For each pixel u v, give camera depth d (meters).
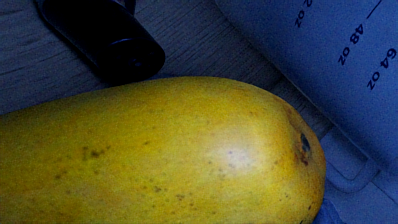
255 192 0.094
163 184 0.086
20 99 0.216
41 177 0.085
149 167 0.085
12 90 0.212
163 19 0.233
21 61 0.205
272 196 0.097
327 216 0.136
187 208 0.089
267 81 0.364
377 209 0.355
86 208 0.086
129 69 0.186
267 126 0.097
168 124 0.087
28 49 0.203
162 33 0.238
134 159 0.085
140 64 0.185
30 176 0.085
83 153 0.085
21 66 0.206
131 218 0.087
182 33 0.249
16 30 0.197
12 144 0.088
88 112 0.090
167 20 0.235
